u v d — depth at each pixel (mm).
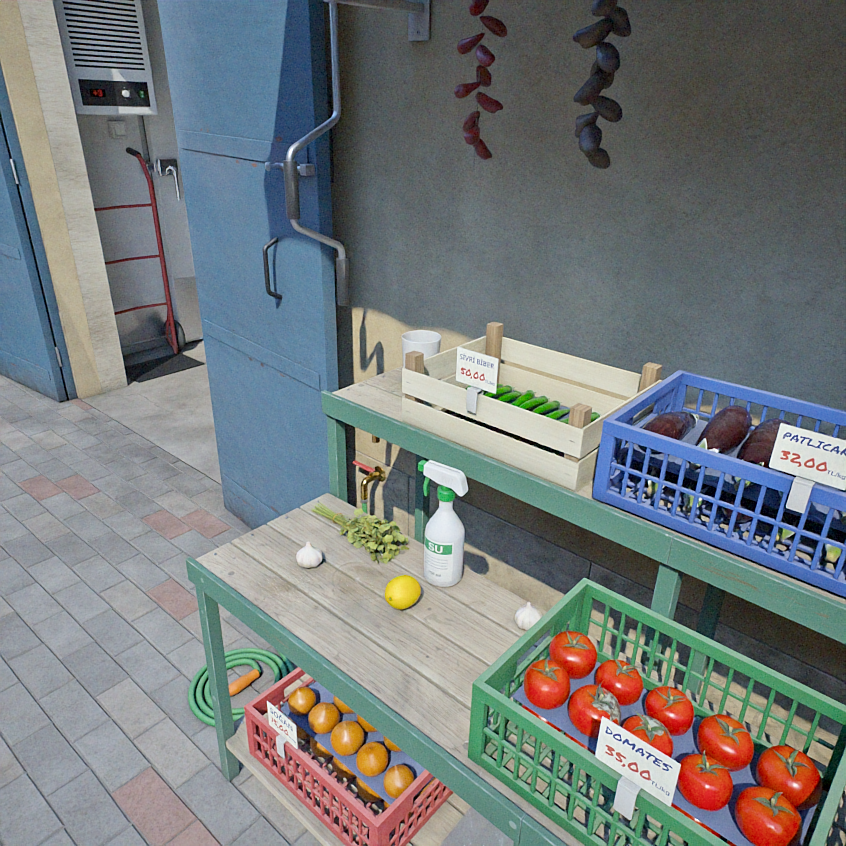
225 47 1772
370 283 1875
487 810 939
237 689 1850
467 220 1594
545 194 1441
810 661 1382
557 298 1499
